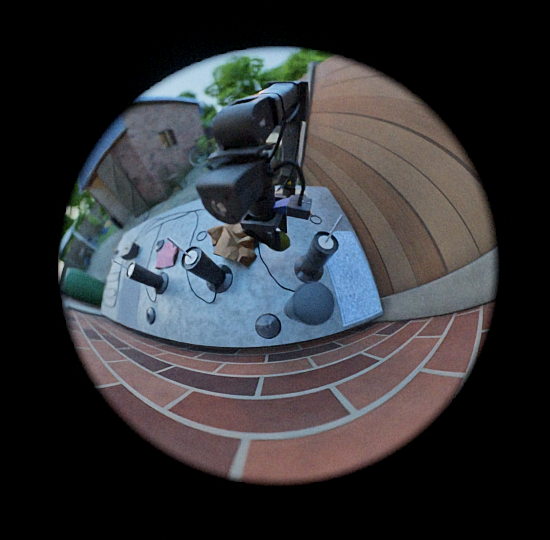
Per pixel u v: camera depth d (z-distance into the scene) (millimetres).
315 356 241
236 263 380
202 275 246
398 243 282
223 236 322
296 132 192
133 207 1515
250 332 296
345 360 176
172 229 454
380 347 166
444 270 119
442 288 114
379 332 251
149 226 478
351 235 436
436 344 57
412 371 54
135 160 685
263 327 291
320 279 362
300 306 144
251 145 105
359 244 425
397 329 205
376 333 255
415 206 182
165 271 361
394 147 152
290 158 290
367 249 454
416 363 61
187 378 123
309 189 571
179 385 93
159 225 476
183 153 1996
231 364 227
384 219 325
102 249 1435
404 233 249
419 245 199
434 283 141
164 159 1395
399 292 288
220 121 59
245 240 367
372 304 321
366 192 376
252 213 209
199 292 336
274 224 196
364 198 400
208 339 278
